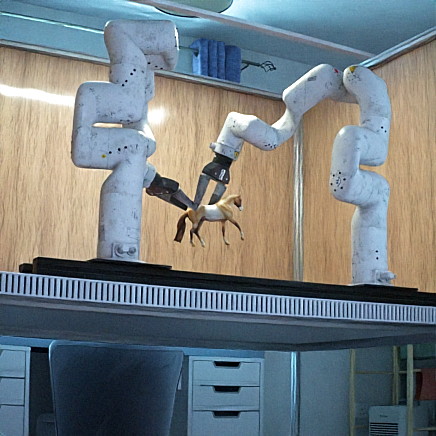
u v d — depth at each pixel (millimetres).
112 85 1862
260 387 3568
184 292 1764
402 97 2947
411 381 4015
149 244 3103
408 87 2923
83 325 2547
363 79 2185
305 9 4056
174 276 1806
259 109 3450
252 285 1904
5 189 2867
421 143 2831
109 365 3047
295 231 3417
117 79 1869
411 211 2839
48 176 2954
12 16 3950
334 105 3320
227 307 1810
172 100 3257
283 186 3440
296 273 3369
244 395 3525
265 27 2863
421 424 4134
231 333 2729
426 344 4348
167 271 1800
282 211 3416
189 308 1762
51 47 3011
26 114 2952
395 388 4545
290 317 1937
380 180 2176
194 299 1772
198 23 4248
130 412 3075
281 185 3436
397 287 2084
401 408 4107
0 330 2737
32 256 2874
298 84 2325
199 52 4250
